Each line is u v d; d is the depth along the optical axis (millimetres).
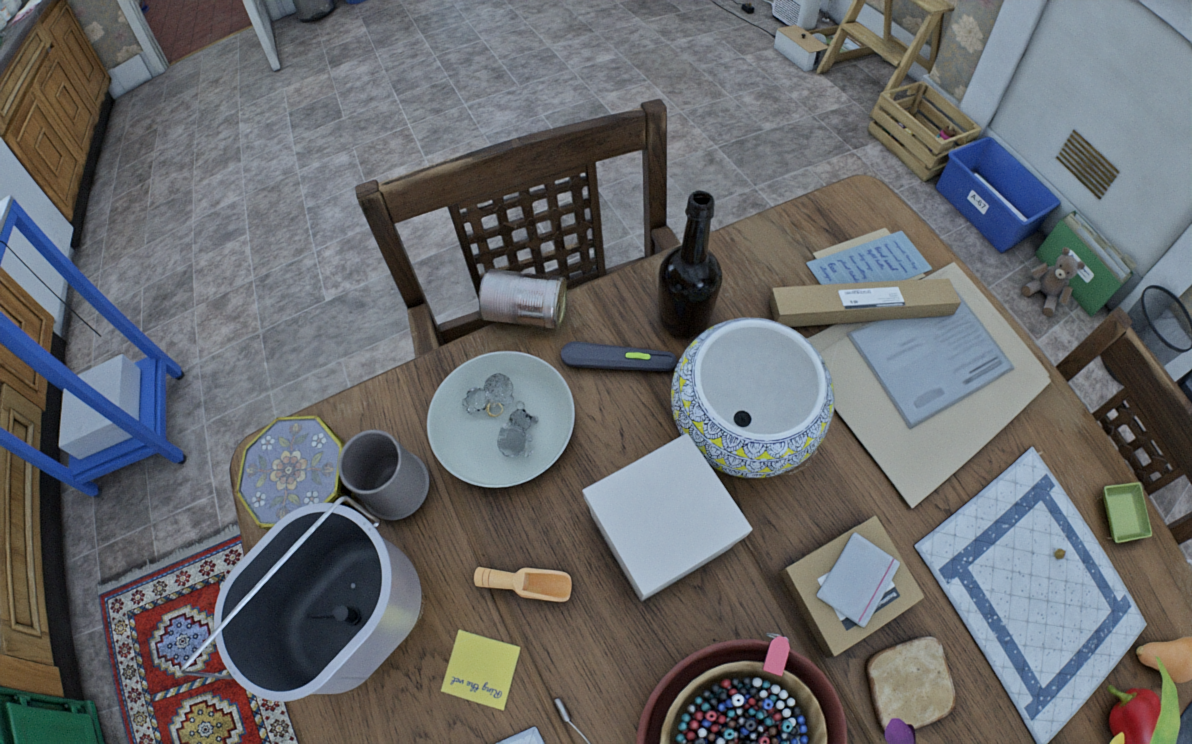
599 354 800
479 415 771
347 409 785
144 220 2124
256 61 2768
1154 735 292
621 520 594
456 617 636
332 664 455
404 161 2182
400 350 1718
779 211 957
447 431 754
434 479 729
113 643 1211
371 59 2640
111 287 1927
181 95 2673
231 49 2899
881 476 707
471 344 836
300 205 2086
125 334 1431
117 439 1385
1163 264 1411
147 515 1433
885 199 971
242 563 503
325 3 2922
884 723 536
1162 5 1045
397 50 2667
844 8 2608
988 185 2008
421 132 2276
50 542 1307
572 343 812
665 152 949
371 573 626
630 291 876
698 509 596
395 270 926
